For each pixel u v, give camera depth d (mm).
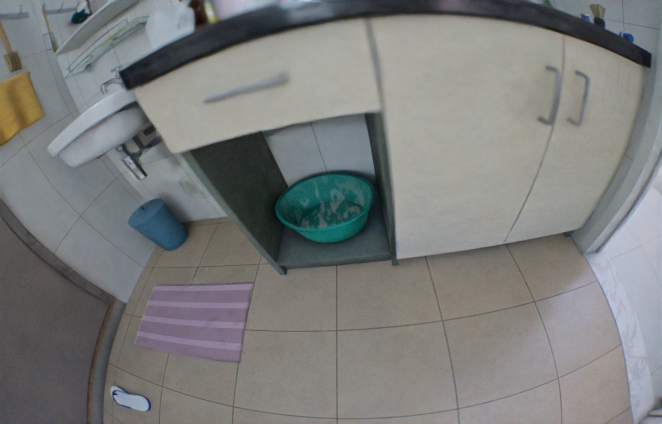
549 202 524
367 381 510
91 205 738
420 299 675
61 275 516
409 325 618
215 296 801
